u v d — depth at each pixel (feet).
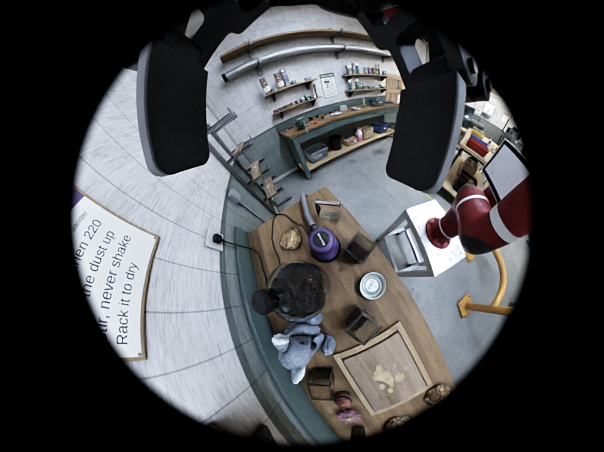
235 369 0.303
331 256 1.168
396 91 3.949
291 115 4.465
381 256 1.072
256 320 0.896
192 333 0.313
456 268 1.495
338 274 1.157
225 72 1.674
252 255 1.695
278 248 1.609
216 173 1.910
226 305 0.783
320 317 0.876
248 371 0.351
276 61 2.036
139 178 0.351
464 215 0.431
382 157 5.443
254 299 0.398
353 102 4.576
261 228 1.933
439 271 0.875
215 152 2.011
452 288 1.287
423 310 1.555
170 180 0.757
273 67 2.242
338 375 0.437
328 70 2.822
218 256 1.107
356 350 0.576
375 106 3.862
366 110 3.826
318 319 0.843
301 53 1.811
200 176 1.369
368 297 0.853
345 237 1.362
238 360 0.397
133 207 0.285
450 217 0.789
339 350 0.647
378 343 0.540
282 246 1.525
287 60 2.106
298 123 3.736
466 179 1.842
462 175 2.004
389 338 0.518
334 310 0.945
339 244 1.309
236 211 2.092
